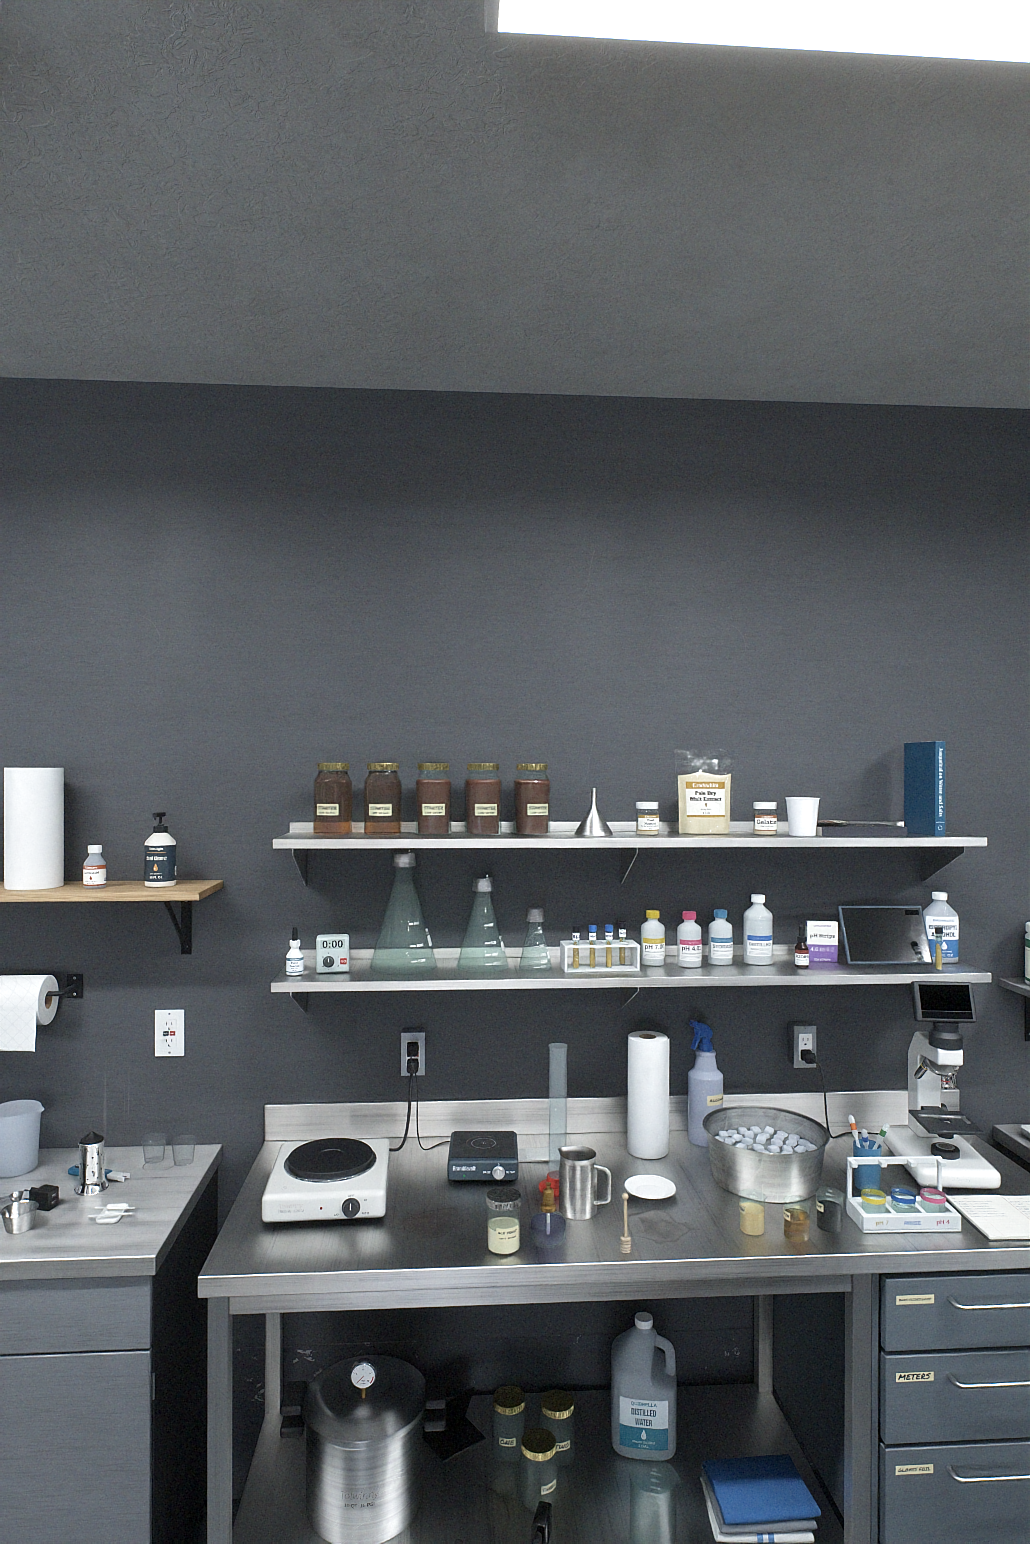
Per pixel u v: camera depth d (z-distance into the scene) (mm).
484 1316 2305
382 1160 1987
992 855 2391
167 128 1353
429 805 2136
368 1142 2083
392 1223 1843
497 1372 2304
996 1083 2395
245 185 1485
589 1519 1898
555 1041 2315
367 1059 2283
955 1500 1753
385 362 2130
